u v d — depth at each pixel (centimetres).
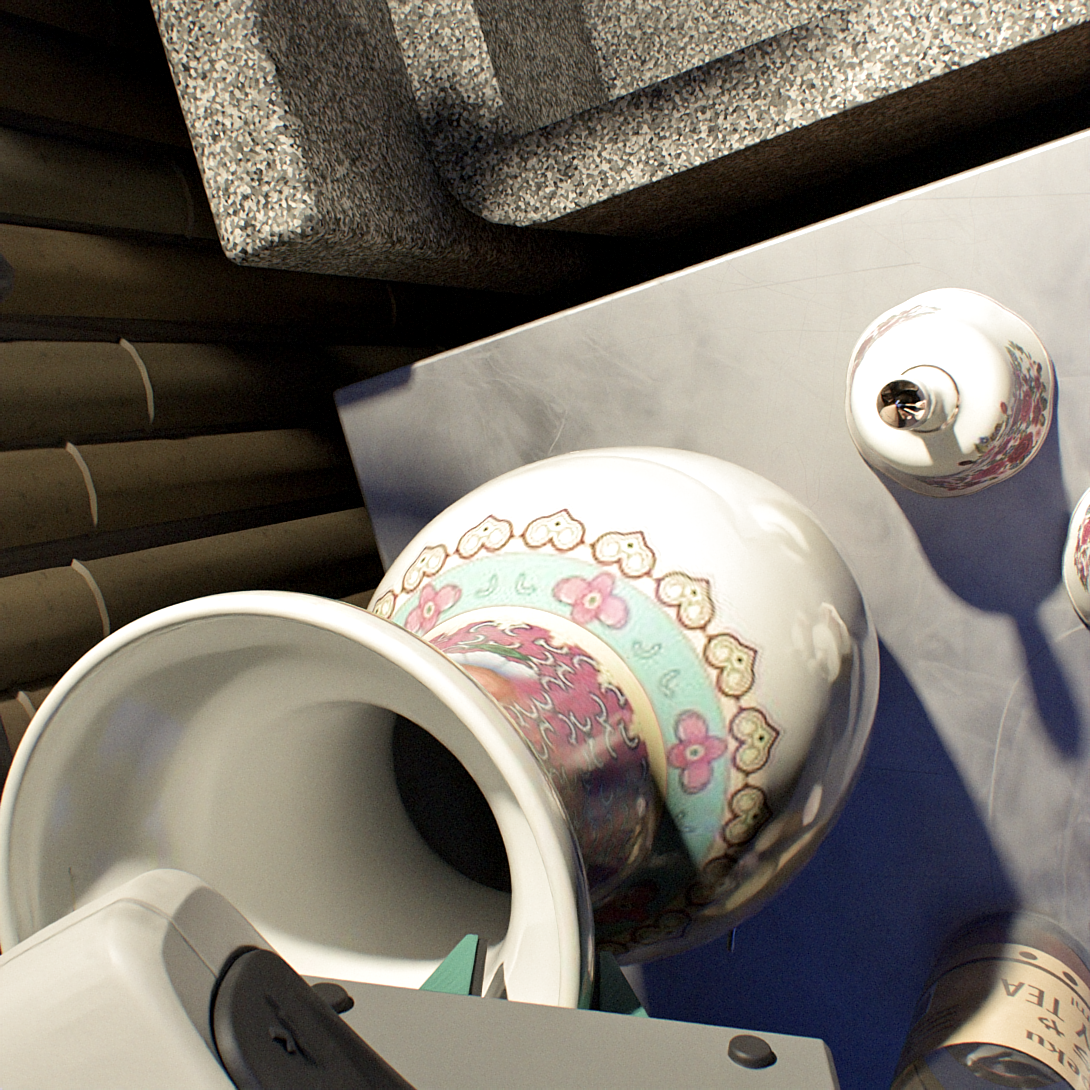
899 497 58.3
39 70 66.7
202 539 69.6
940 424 50.6
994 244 56.2
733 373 60.0
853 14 62.9
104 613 60.9
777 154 69.2
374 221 62.6
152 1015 12.6
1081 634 56.6
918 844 59.4
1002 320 54.7
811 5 79.1
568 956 25.2
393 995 21.9
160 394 68.7
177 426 70.5
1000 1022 47.9
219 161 58.9
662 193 70.3
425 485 65.0
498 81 68.8
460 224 71.1
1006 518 57.1
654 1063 21.0
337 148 61.3
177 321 73.1
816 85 63.7
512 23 72.5
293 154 58.1
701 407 60.6
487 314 106.9
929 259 57.1
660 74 82.2
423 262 69.5
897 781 59.4
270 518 76.0
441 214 69.3
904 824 59.5
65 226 67.1
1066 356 55.8
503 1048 20.9
